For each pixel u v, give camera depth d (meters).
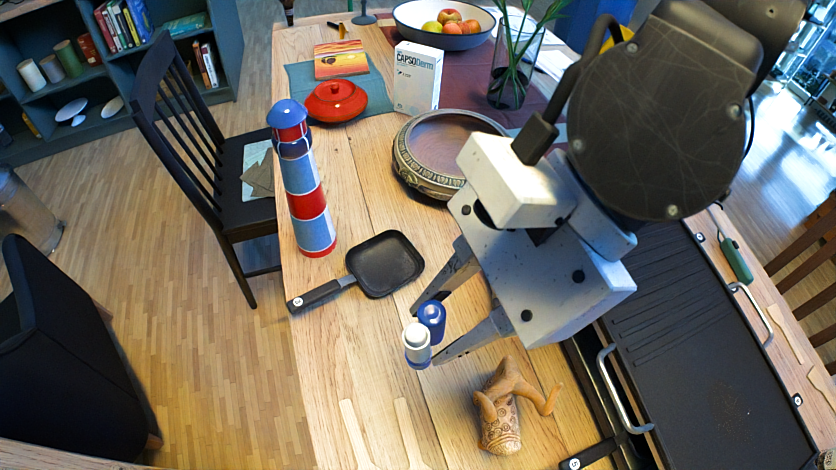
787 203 1.869
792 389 0.446
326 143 0.703
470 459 0.404
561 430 0.426
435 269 0.557
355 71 0.841
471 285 0.544
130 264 1.329
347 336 0.488
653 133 0.098
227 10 1.883
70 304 0.823
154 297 1.257
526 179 0.129
